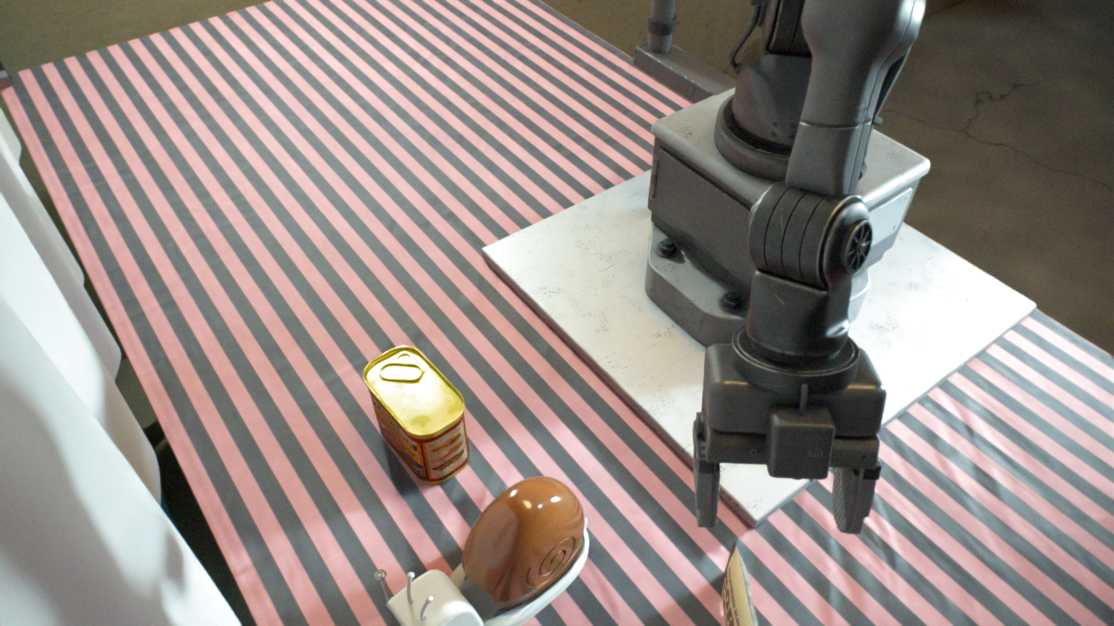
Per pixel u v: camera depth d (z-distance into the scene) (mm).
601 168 1048
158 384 795
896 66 405
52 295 576
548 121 1125
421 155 1068
